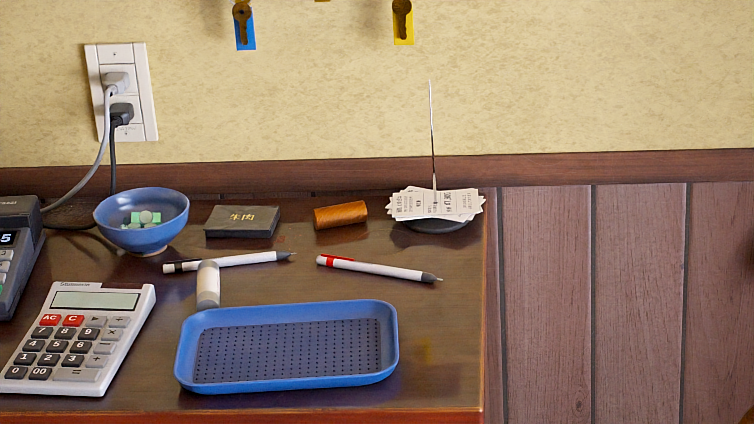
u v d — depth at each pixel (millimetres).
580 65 1684
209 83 1726
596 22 1660
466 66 1694
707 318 1817
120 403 1400
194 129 1754
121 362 1457
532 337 1847
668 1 1643
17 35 1717
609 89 1694
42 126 1766
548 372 1867
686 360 1845
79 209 1770
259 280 1591
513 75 1695
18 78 1741
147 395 1409
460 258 1606
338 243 1654
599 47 1673
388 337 1460
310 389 1401
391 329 1465
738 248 1771
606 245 1782
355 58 1700
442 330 1479
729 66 1671
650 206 1756
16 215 1633
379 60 1699
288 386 1392
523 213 1772
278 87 1722
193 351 1464
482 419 1363
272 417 1377
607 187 1749
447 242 1640
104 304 1528
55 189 1794
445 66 1696
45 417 1396
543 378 1872
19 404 1408
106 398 1409
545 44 1676
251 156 1764
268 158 1763
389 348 1441
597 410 1887
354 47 1694
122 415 1389
